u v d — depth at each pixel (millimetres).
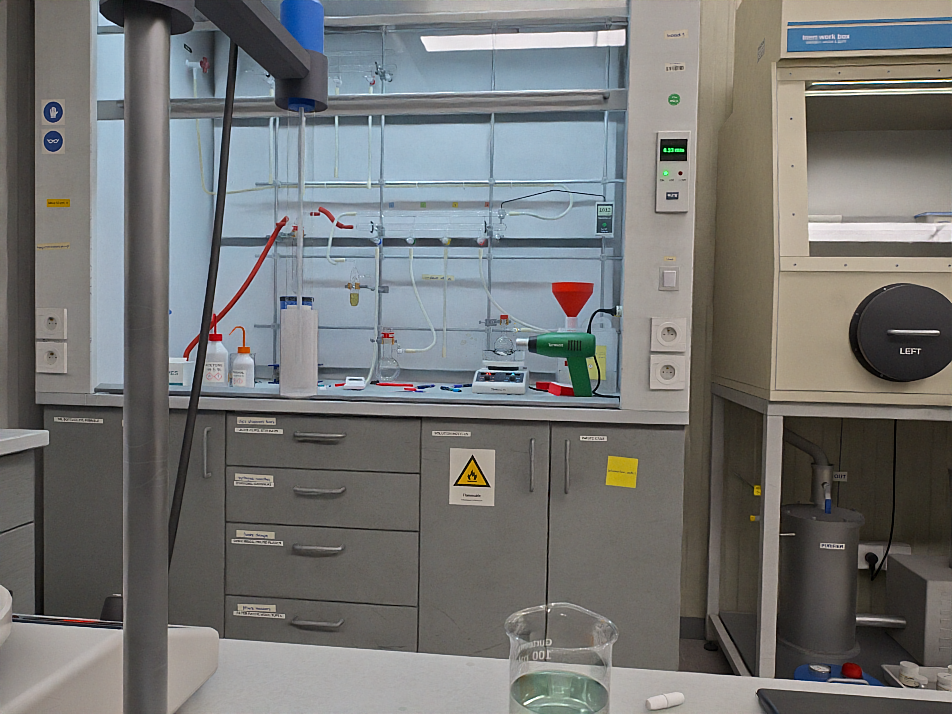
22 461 1475
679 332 1870
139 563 210
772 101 1961
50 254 2089
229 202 2844
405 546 2019
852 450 2666
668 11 1861
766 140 2006
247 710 418
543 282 2706
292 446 2050
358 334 2798
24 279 2199
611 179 2664
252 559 2075
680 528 1927
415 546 2016
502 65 2699
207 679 433
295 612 2064
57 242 2085
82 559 2139
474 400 1965
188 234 2721
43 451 2296
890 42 1908
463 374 2809
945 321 1811
